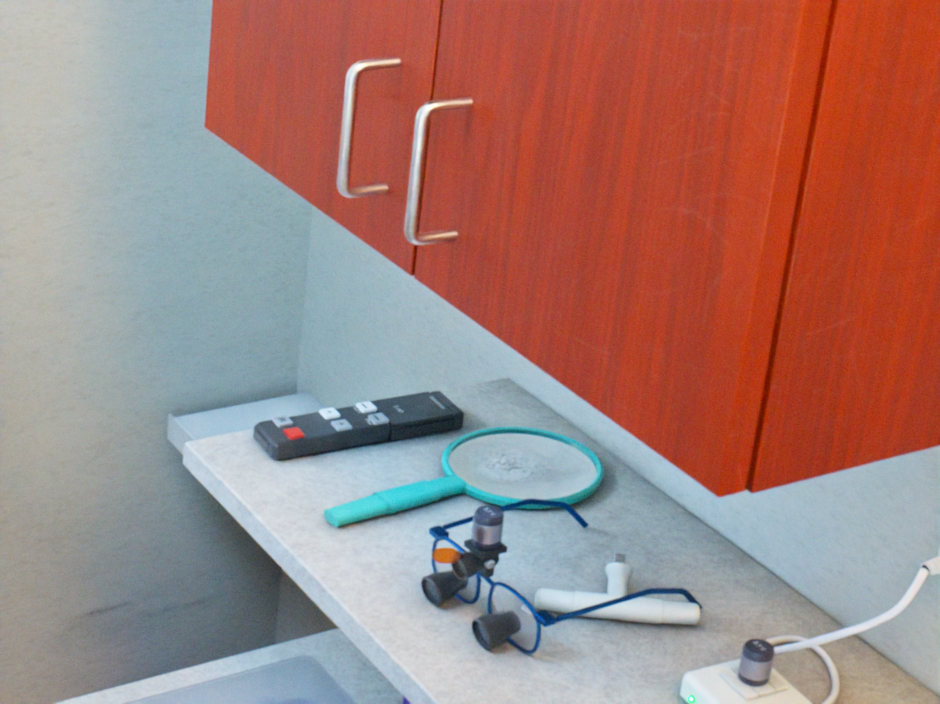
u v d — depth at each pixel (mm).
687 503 1535
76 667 2057
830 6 921
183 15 1857
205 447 1560
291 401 2036
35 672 2031
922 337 1040
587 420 1638
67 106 1826
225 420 1983
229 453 1554
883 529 1352
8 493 1938
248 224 1978
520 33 1109
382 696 1624
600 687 1296
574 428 1645
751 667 1261
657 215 1020
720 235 978
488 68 1140
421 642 1328
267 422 1573
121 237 1905
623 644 1346
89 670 2067
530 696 1280
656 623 1371
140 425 1993
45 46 1793
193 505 2064
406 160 1229
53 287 1884
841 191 967
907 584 1338
